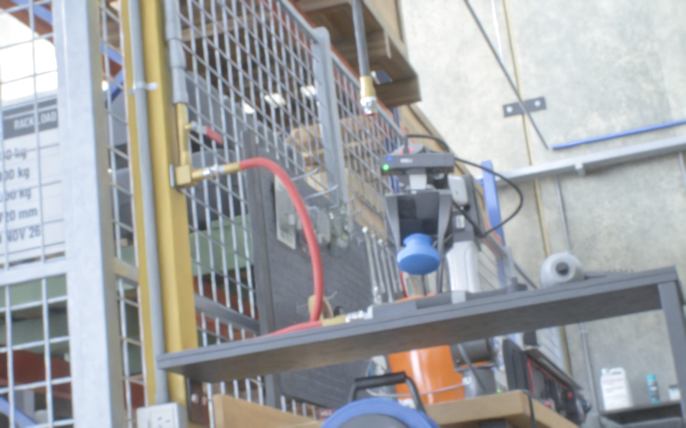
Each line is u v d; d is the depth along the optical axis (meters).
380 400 2.071
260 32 5.197
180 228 2.347
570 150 8.785
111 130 2.444
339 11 5.091
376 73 6.029
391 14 5.764
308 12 4.802
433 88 9.210
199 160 3.397
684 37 8.738
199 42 4.949
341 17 5.311
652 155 8.570
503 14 9.187
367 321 2.030
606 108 8.781
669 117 8.632
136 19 2.423
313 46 4.017
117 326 2.253
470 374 2.402
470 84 9.131
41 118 3.314
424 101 9.206
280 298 2.834
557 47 9.000
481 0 9.267
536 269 8.651
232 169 2.337
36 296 3.397
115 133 3.607
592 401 8.321
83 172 2.300
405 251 2.056
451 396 2.641
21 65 10.361
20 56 10.387
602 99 8.806
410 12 9.416
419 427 2.042
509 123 8.968
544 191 8.769
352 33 5.475
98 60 2.393
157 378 2.223
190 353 2.110
